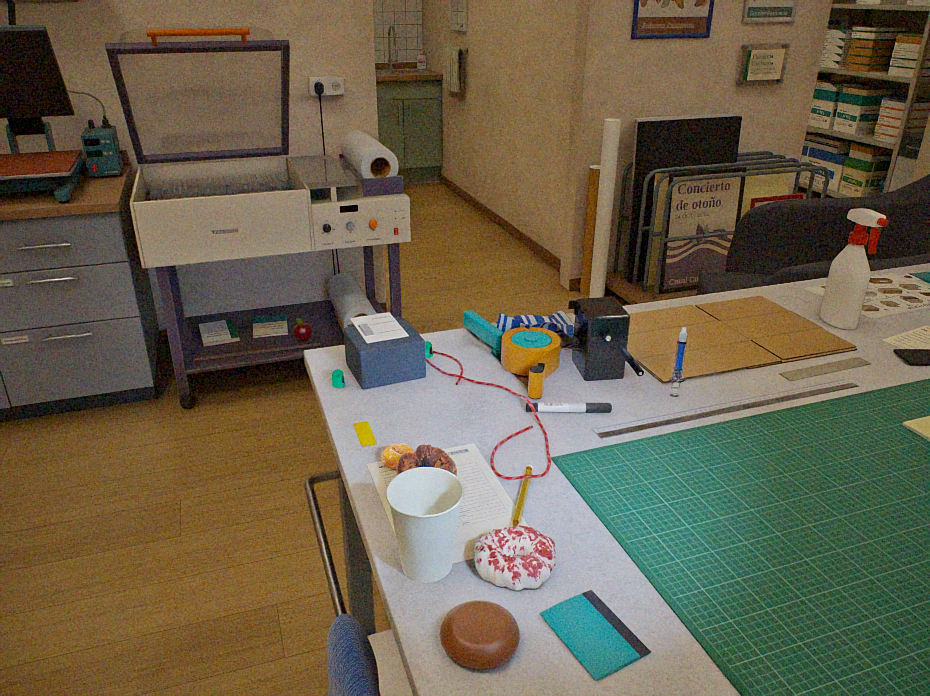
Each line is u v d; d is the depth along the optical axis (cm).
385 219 285.4
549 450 111.1
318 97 327.6
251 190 314.1
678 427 117.0
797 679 74.0
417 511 89.6
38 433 279.7
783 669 75.1
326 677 181.0
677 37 369.8
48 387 280.3
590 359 128.5
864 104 551.1
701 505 98.9
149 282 333.9
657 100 382.2
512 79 470.5
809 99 412.4
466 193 582.8
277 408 296.8
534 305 394.1
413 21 629.8
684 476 104.8
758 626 80.1
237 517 235.6
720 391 127.5
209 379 318.6
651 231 373.2
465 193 585.1
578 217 396.0
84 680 180.0
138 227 257.4
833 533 93.9
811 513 97.4
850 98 558.8
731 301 162.4
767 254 277.2
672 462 107.8
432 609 82.6
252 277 351.9
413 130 613.2
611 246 410.5
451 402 123.9
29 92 267.0
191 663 184.6
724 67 386.8
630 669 75.4
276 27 310.5
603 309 128.2
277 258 352.0
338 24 317.8
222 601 203.3
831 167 584.5
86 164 307.2
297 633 193.3
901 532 94.1
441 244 487.6
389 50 621.7
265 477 254.9
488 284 421.9
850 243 147.6
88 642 190.5
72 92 290.7
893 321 154.7
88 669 182.9
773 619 81.0
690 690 73.1
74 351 277.9
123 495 245.7
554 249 446.5
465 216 547.8
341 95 330.4
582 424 117.8
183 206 259.3
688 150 382.7
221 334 314.9
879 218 140.1
